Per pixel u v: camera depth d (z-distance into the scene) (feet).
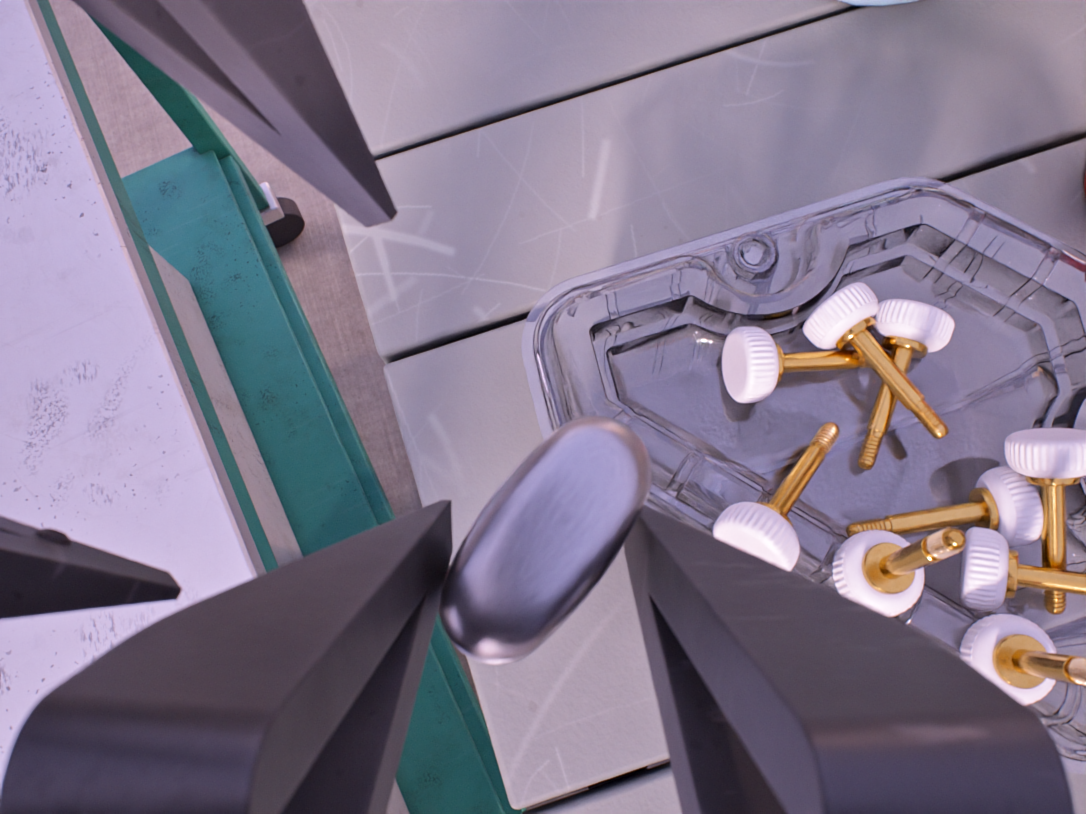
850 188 1.229
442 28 1.320
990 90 1.255
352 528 2.471
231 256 2.686
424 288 1.222
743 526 0.784
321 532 2.472
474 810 2.282
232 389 2.559
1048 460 0.797
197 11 0.330
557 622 0.381
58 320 1.218
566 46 1.303
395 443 3.264
